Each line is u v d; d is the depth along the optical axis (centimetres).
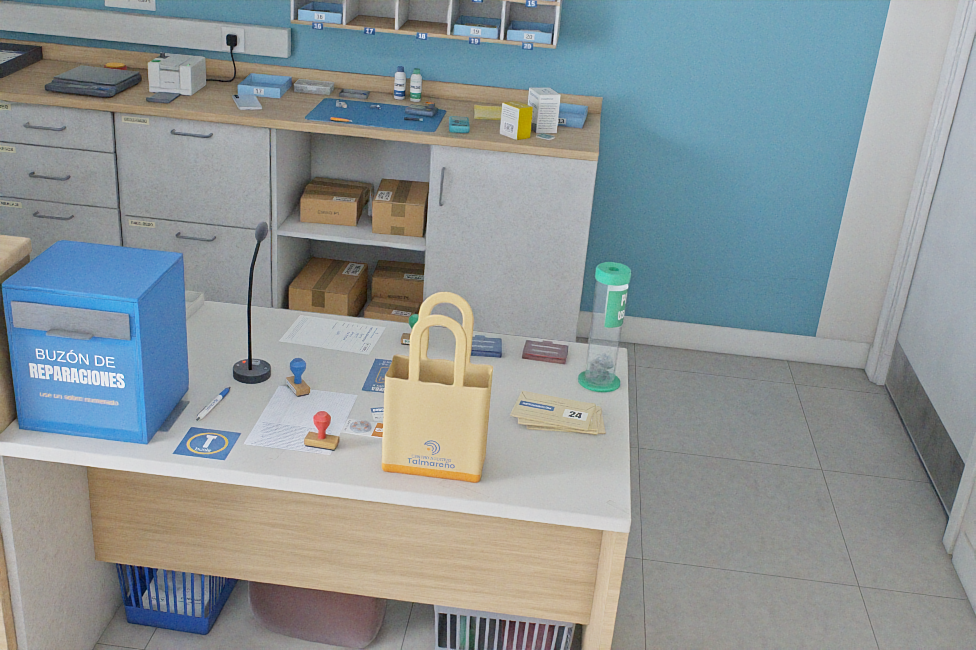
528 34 368.1
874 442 376.7
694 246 415.9
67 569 240.8
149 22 397.5
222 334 248.5
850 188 400.4
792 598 296.6
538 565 242.6
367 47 397.8
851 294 417.2
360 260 431.5
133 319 194.1
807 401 400.3
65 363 199.4
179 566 253.5
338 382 232.2
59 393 202.2
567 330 381.2
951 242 361.6
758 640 280.2
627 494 201.8
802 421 386.4
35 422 205.5
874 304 417.9
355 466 203.5
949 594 303.3
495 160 358.7
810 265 414.2
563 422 220.8
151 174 373.6
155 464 200.4
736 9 378.8
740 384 408.6
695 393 399.4
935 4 371.3
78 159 374.2
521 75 396.1
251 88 383.4
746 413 388.6
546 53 391.9
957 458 334.8
